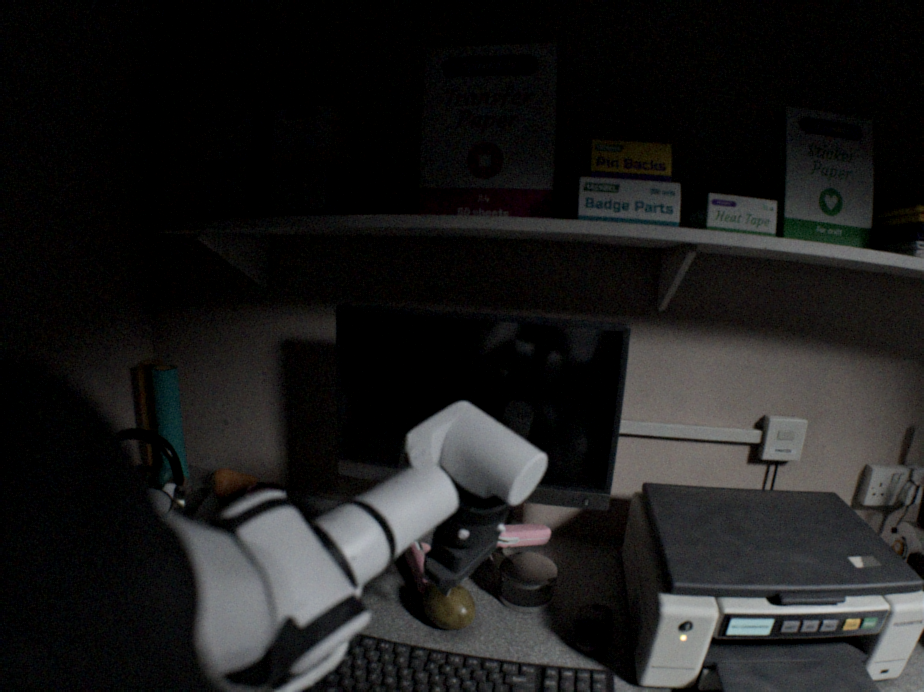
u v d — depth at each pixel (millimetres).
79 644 73
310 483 1090
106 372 990
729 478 885
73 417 114
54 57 715
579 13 806
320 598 310
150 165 1056
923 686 442
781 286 809
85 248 900
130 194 1008
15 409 88
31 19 633
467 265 931
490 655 627
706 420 879
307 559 329
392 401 833
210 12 961
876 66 689
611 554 893
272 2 926
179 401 995
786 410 840
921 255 531
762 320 827
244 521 326
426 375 813
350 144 850
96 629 82
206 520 915
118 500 120
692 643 523
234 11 948
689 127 801
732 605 518
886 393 786
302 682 291
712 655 537
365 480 1055
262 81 961
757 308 826
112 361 1007
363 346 829
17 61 634
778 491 782
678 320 863
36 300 787
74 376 897
